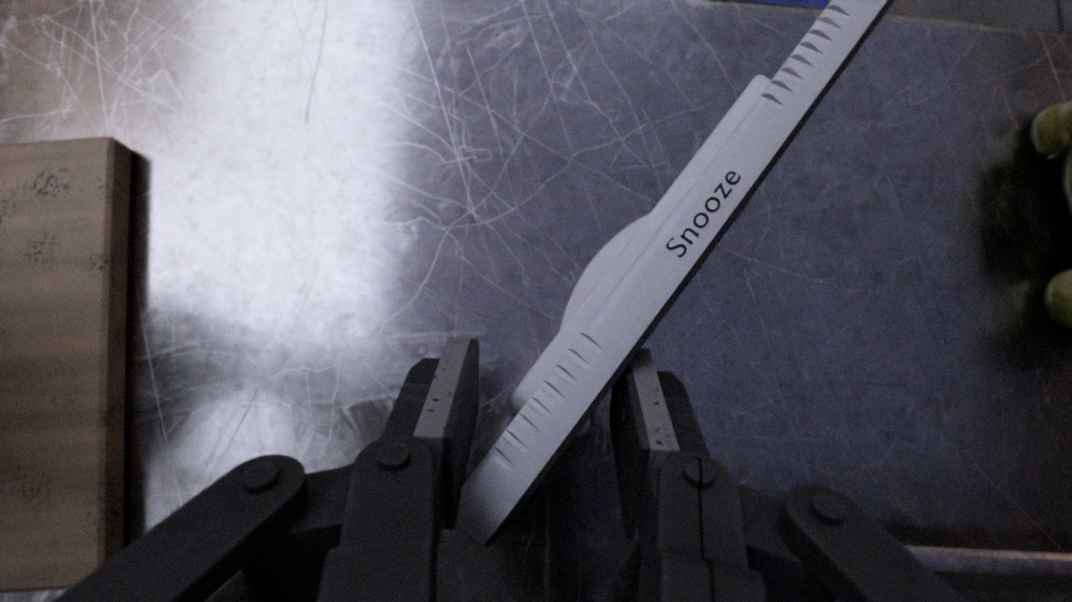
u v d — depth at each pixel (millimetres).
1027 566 174
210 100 210
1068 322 204
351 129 211
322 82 213
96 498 177
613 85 218
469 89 215
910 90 224
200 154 207
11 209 189
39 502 176
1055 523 201
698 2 225
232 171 207
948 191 218
